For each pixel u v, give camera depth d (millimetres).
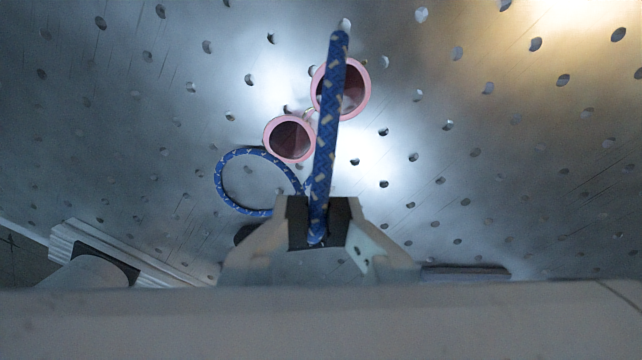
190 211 308
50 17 206
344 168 258
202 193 292
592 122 214
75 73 229
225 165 269
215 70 218
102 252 317
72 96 241
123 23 204
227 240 330
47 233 355
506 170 245
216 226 318
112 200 310
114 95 237
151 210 313
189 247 344
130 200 307
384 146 242
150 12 198
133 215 320
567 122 216
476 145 234
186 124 247
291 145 234
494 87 206
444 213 278
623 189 245
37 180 303
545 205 262
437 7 181
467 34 189
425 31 190
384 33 193
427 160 246
